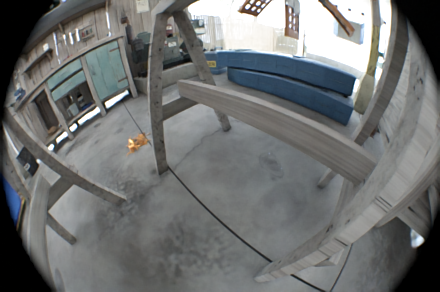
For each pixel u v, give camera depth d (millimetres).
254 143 645
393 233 156
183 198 458
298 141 221
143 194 470
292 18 310
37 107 501
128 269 243
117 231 341
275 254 293
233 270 272
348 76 576
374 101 126
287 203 411
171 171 561
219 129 747
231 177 515
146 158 621
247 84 1202
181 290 222
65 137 1029
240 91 1156
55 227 163
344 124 700
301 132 207
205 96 361
